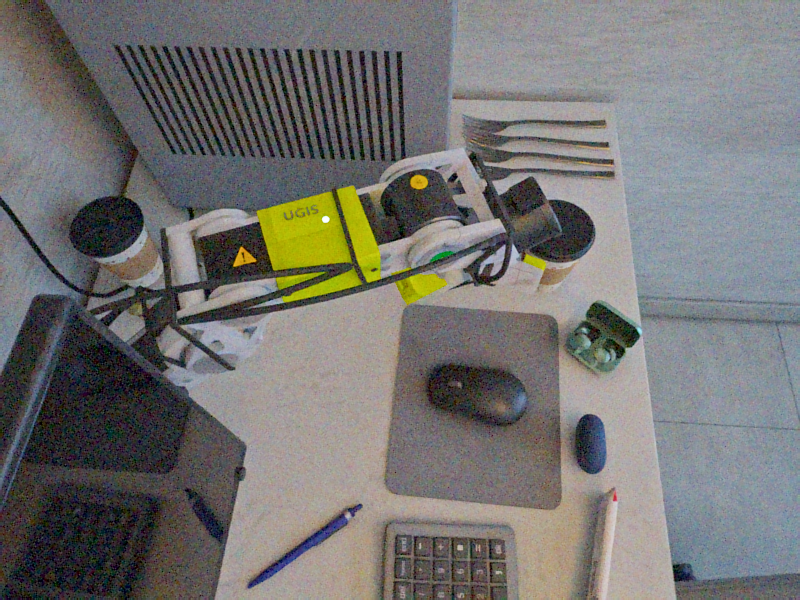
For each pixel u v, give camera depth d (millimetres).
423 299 790
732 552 1307
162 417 423
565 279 796
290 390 740
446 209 459
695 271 1377
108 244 707
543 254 689
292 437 714
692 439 1417
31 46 698
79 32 598
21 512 292
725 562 1298
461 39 866
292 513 675
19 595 294
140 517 401
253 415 727
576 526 659
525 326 763
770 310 1491
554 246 690
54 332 311
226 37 591
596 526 647
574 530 658
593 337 748
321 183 784
